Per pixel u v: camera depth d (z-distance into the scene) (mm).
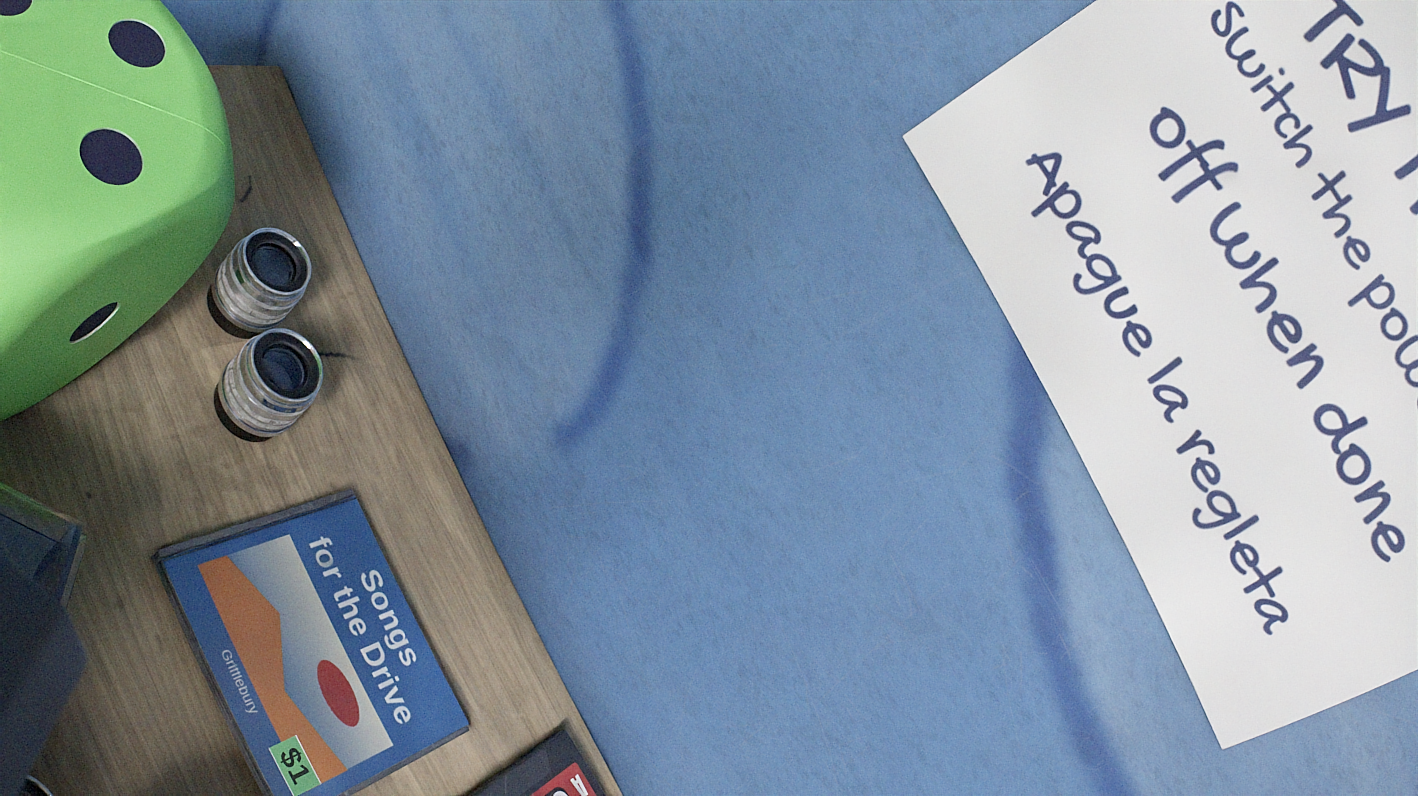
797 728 555
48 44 385
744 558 556
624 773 631
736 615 565
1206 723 433
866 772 536
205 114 434
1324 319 381
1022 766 487
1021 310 452
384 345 665
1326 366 383
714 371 548
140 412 522
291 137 684
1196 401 416
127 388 522
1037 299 447
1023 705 482
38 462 468
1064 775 475
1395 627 378
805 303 513
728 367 543
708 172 531
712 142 527
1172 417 422
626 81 549
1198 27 389
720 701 581
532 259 603
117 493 493
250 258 560
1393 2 343
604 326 582
